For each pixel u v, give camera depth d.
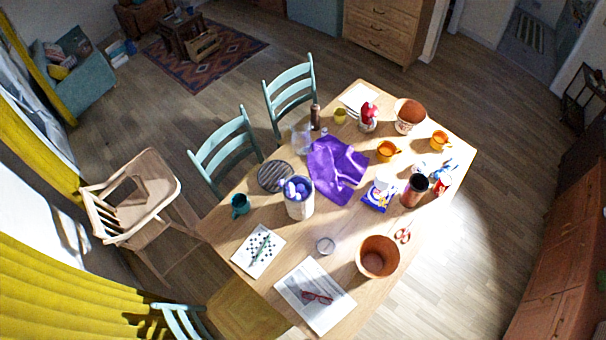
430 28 2.603
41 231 0.962
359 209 1.266
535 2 3.922
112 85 2.928
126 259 1.873
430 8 2.297
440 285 1.719
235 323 1.267
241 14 3.691
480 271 1.735
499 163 2.219
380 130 1.499
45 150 1.141
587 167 1.445
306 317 1.018
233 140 1.495
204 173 1.401
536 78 2.921
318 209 1.274
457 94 2.689
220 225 1.245
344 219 1.244
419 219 1.223
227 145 1.480
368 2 2.477
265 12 3.675
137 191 1.568
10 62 1.605
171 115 2.652
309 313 1.027
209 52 3.118
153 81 2.983
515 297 1.579
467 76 2.856
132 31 3.390
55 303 0.542
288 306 1.050
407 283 1.751
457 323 1.554
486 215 1.967
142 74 3.088
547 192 2.021
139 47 3.478
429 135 1.474
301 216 1.199
